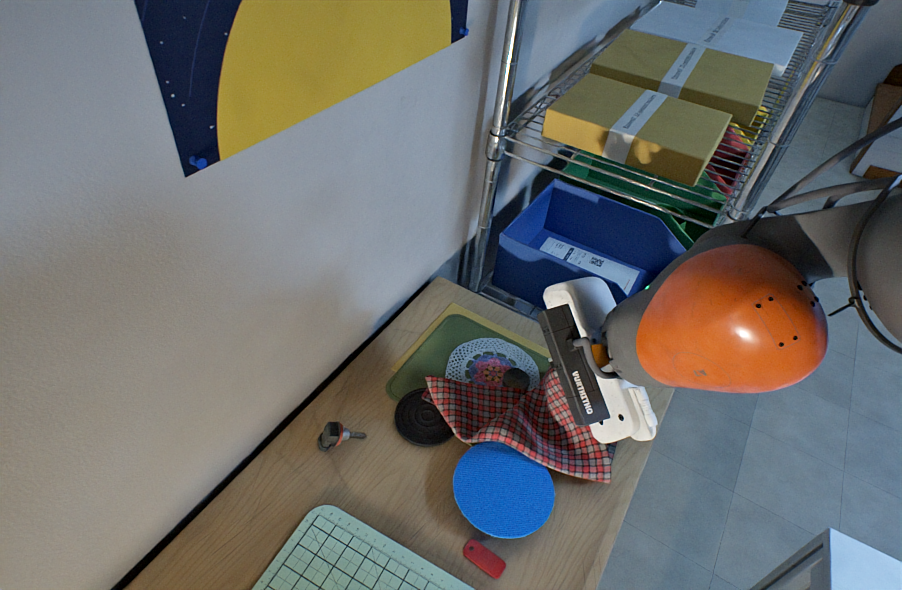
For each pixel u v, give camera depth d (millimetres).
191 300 536
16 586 512
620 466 764
